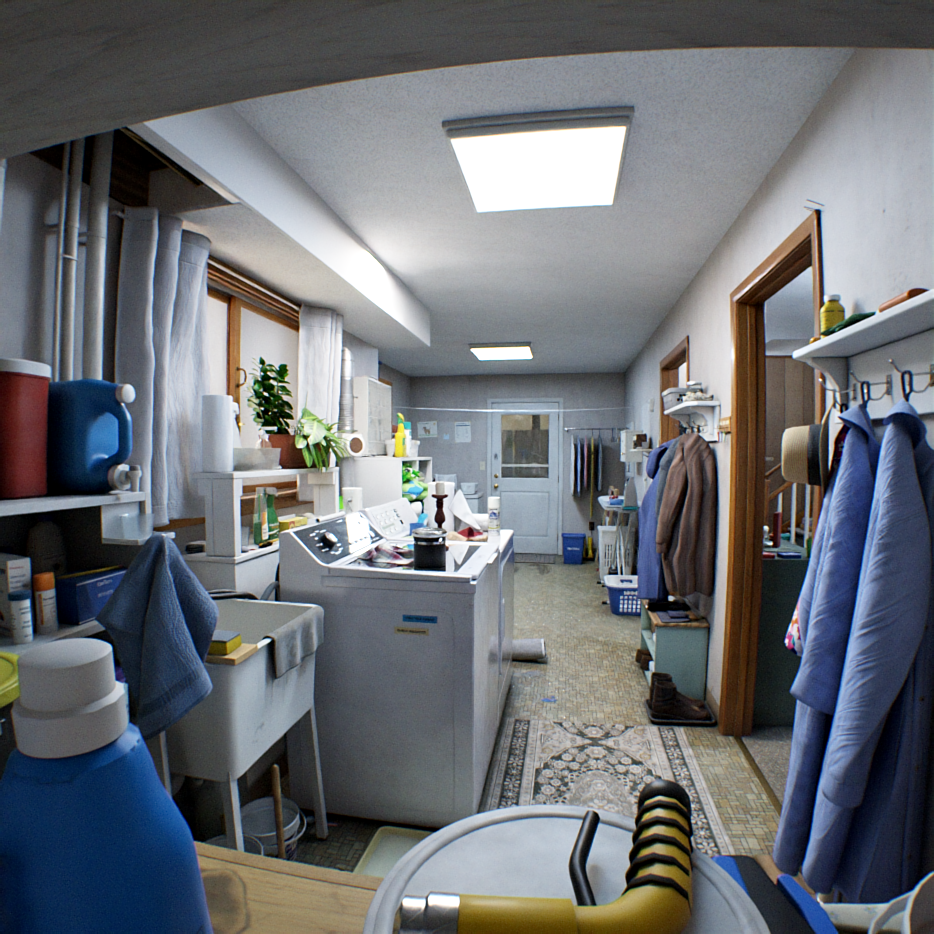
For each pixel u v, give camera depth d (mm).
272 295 2567
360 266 2686
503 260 3009
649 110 1600
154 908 275
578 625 4270
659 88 1487
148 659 1023
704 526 2742
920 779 976
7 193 1250
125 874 265
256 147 1712
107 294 1621
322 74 235
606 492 7210
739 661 2455
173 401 1882
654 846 283
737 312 2402
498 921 228
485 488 7488
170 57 215
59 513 1232
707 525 2730
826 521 1250
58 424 1073
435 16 201
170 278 1727
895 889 963
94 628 1045
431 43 217
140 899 269
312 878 487
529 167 1885
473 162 1854
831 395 1524
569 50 220
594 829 314
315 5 192
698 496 2730
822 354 1363
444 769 1822
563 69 1424
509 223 2507
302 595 1886
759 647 2542
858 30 192
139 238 1628
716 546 2760
